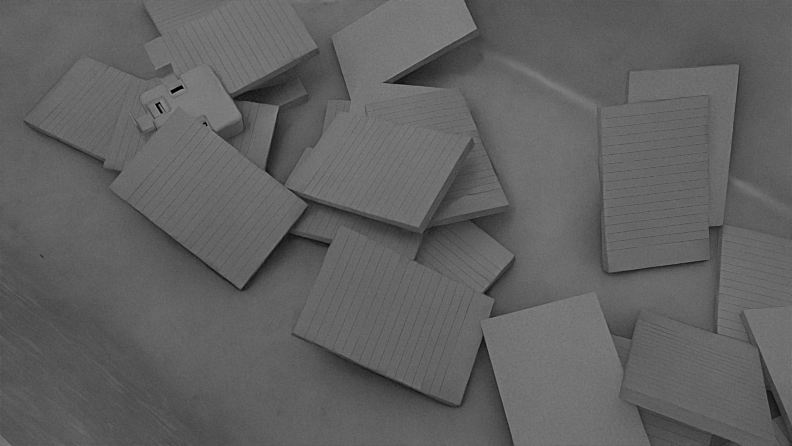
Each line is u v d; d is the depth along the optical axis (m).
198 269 0.619
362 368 0.572
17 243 0.630
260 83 0.664
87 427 0.253
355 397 0.560
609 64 0.686
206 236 0.603
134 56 0.753
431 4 0.709
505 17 0.728
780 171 0.642
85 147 0.673
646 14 0.628
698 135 0.594
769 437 0.434
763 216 0.649
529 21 0.713
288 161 0.681
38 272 0.611
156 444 0.368
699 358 0.527
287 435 0.543
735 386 0.492
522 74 0.739
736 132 0.647
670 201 0.605
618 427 0.513
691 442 0.512
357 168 0.608
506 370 0.544
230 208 0.608
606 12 0.652
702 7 0.591
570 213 0.651
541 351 0.545
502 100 0.723
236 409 0.554
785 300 0.596
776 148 0.632
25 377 0.249
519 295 0.607
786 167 0.636
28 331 0.394
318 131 0.701
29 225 0.642
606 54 0.681
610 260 0.609
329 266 0.542
